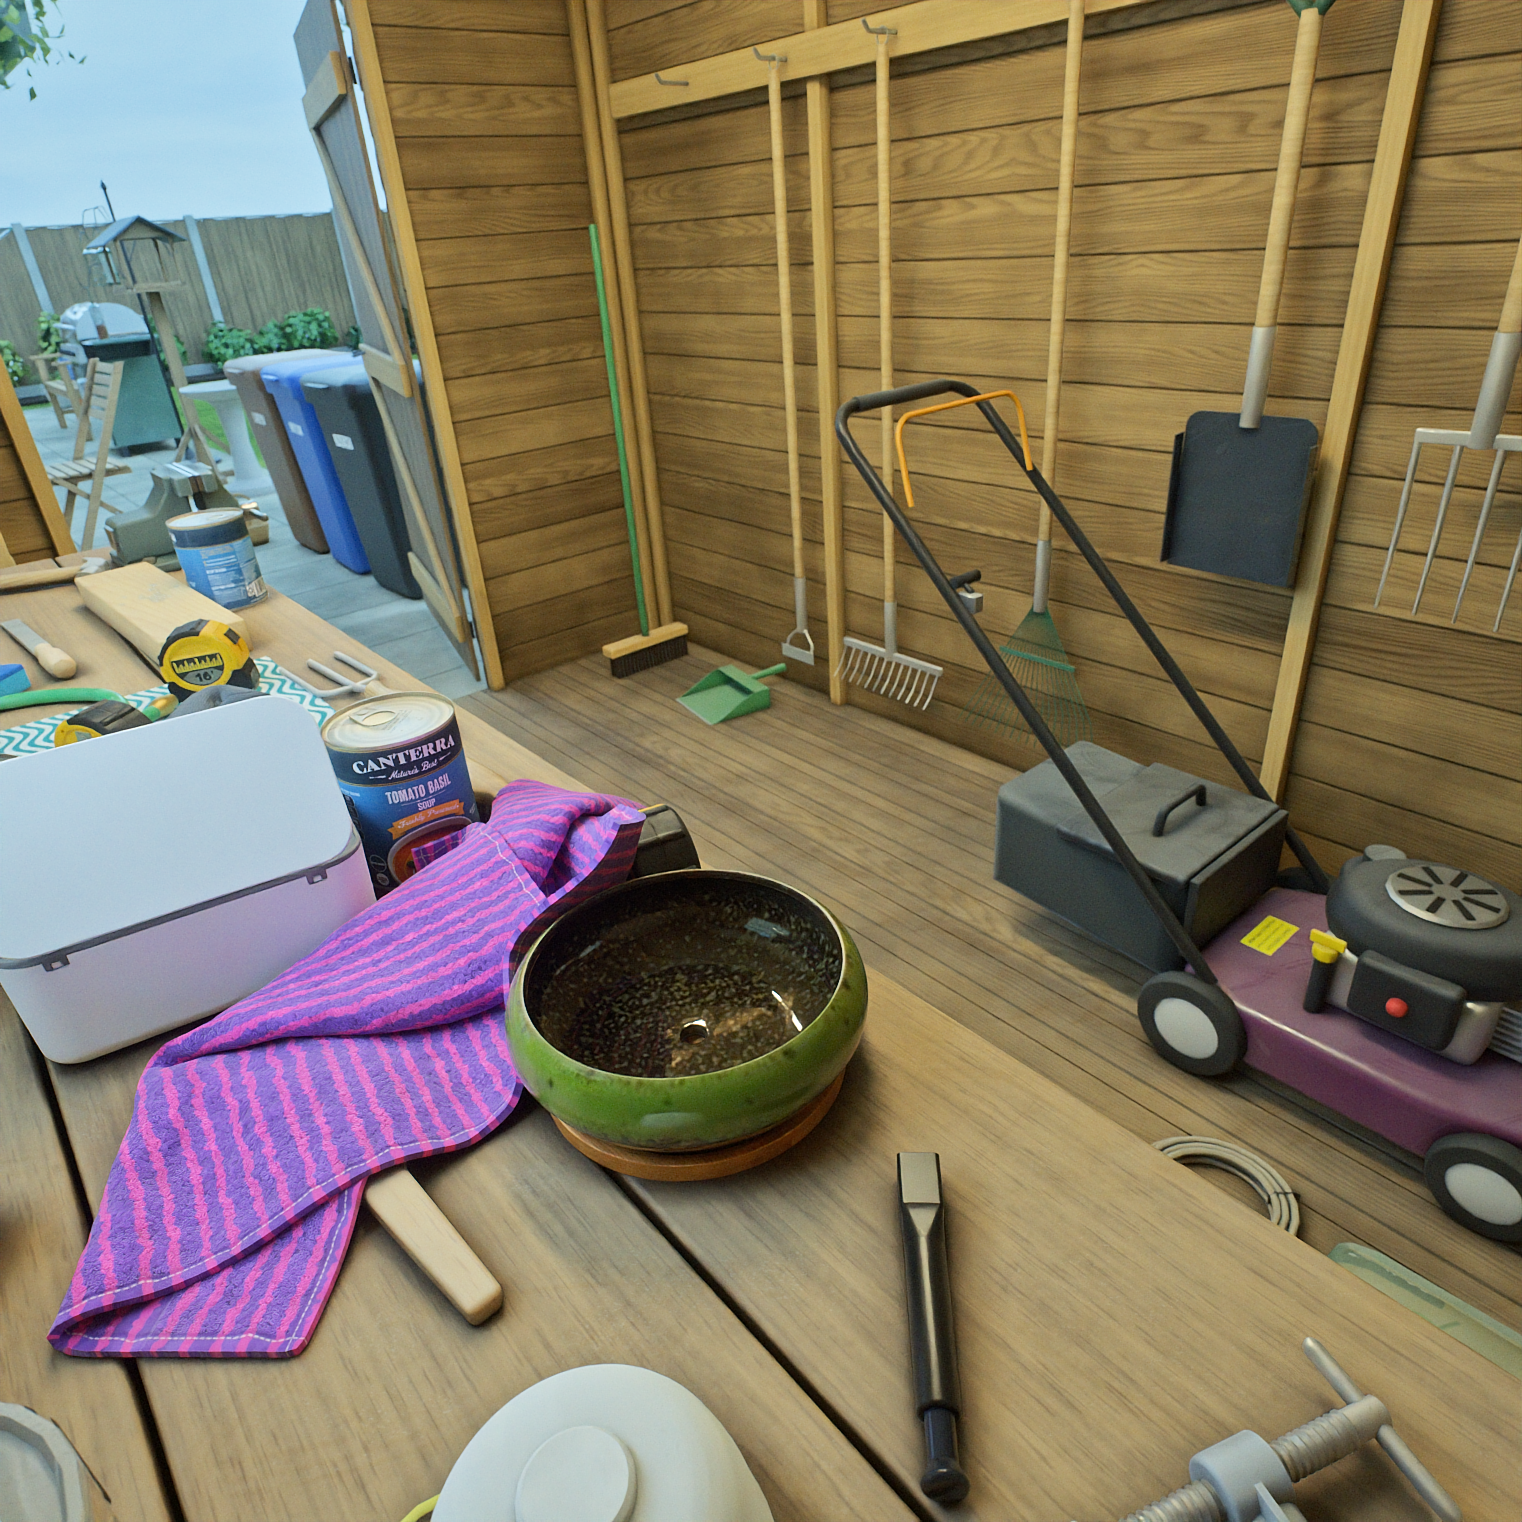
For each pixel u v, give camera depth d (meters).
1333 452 1.711
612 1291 0.423
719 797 2.532
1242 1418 0.363
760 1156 0.473
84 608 1.342
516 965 0.544
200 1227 0.454
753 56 2.332
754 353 2.760
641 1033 0.535
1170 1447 0.356
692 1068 0.511
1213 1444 0.356
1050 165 1.946
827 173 2.339
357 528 4.213
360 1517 0.354
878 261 2.335
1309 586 1.819
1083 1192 0.450
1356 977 1.429
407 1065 0.527
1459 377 1.568
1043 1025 1.754
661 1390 0.334
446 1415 0.383
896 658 2.624
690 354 2.970
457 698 3.199
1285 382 1.762
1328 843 1.997
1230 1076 1.625
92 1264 0.432
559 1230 0.451
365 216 2.800
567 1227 0.452
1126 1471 0.350
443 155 2.661
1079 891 1.763
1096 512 2.132
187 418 6.567
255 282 13.206
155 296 6.250
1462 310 1.536
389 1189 0.461
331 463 4.235
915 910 2.068
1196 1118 1.556
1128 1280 0.412
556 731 2.936
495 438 2.998
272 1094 0.504
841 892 2.140
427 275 2.730
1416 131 1.503
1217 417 1.780
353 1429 0.380
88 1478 0.256
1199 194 1.761
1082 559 2.199
